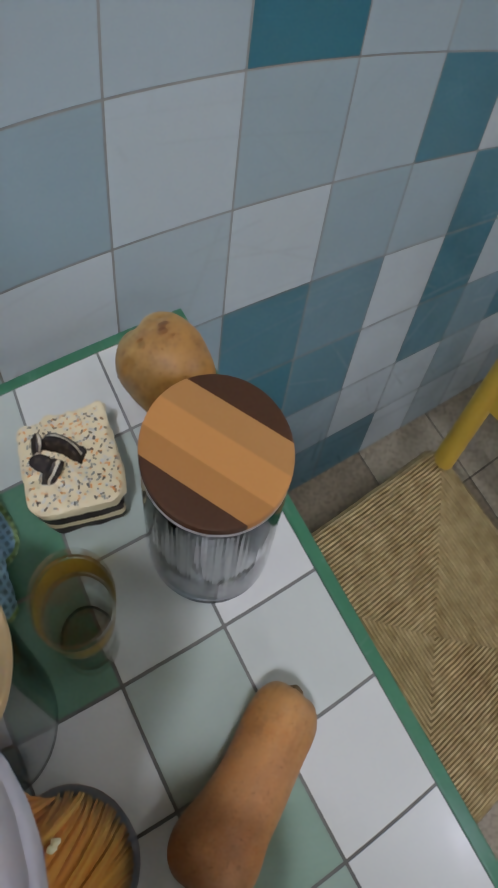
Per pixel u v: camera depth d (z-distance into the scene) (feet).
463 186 2.723
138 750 1.153
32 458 1.293
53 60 1.273
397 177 2.394
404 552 2.560
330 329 3.014
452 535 2.630
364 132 2.084
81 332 2.029
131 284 2.007
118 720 1.178
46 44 1.232
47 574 1.092
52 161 1.483
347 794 1.158
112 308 2.036
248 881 0.923
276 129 1.852
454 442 2.663
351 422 4.087
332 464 4.469
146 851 1.052
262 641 1.310
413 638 2.378
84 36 1.272
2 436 1.484
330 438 4.073
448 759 2.113
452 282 3.425
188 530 1.056
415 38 1.847
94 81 1.380
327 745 1.208
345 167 2.175
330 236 2.448
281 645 1.311
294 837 1.102
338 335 3.106
